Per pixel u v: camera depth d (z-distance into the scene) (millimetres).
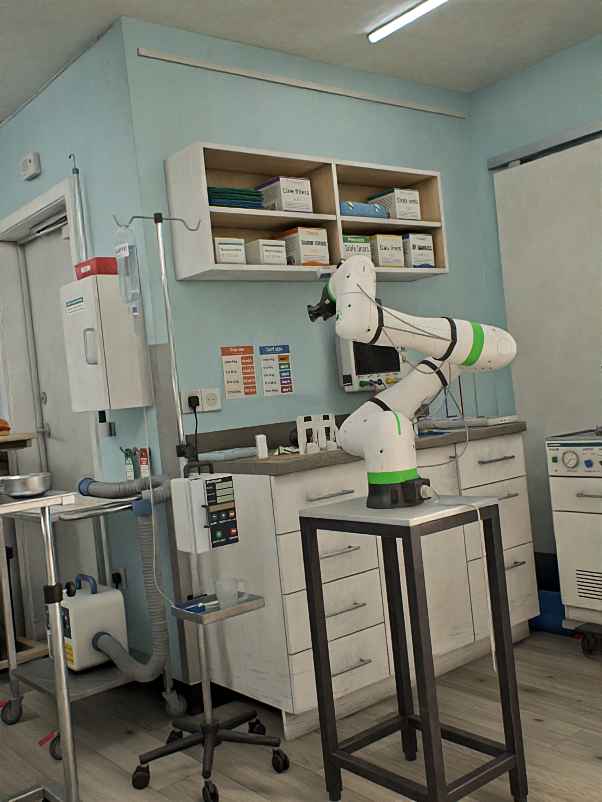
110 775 2595
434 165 3974
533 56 3760
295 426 3343
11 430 4199
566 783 2269
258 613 2769
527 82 3888
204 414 3099
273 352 3312
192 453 2517
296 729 2726
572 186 3687
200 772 2548
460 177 4089
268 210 3039
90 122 3227
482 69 3850
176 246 3026
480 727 2667
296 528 2686
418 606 1970
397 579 2477
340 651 2776
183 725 2672
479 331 2278
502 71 3903
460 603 3159
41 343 4185
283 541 2651
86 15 2948
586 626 3062
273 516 2656
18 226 3914
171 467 2998
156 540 2988
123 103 3012
